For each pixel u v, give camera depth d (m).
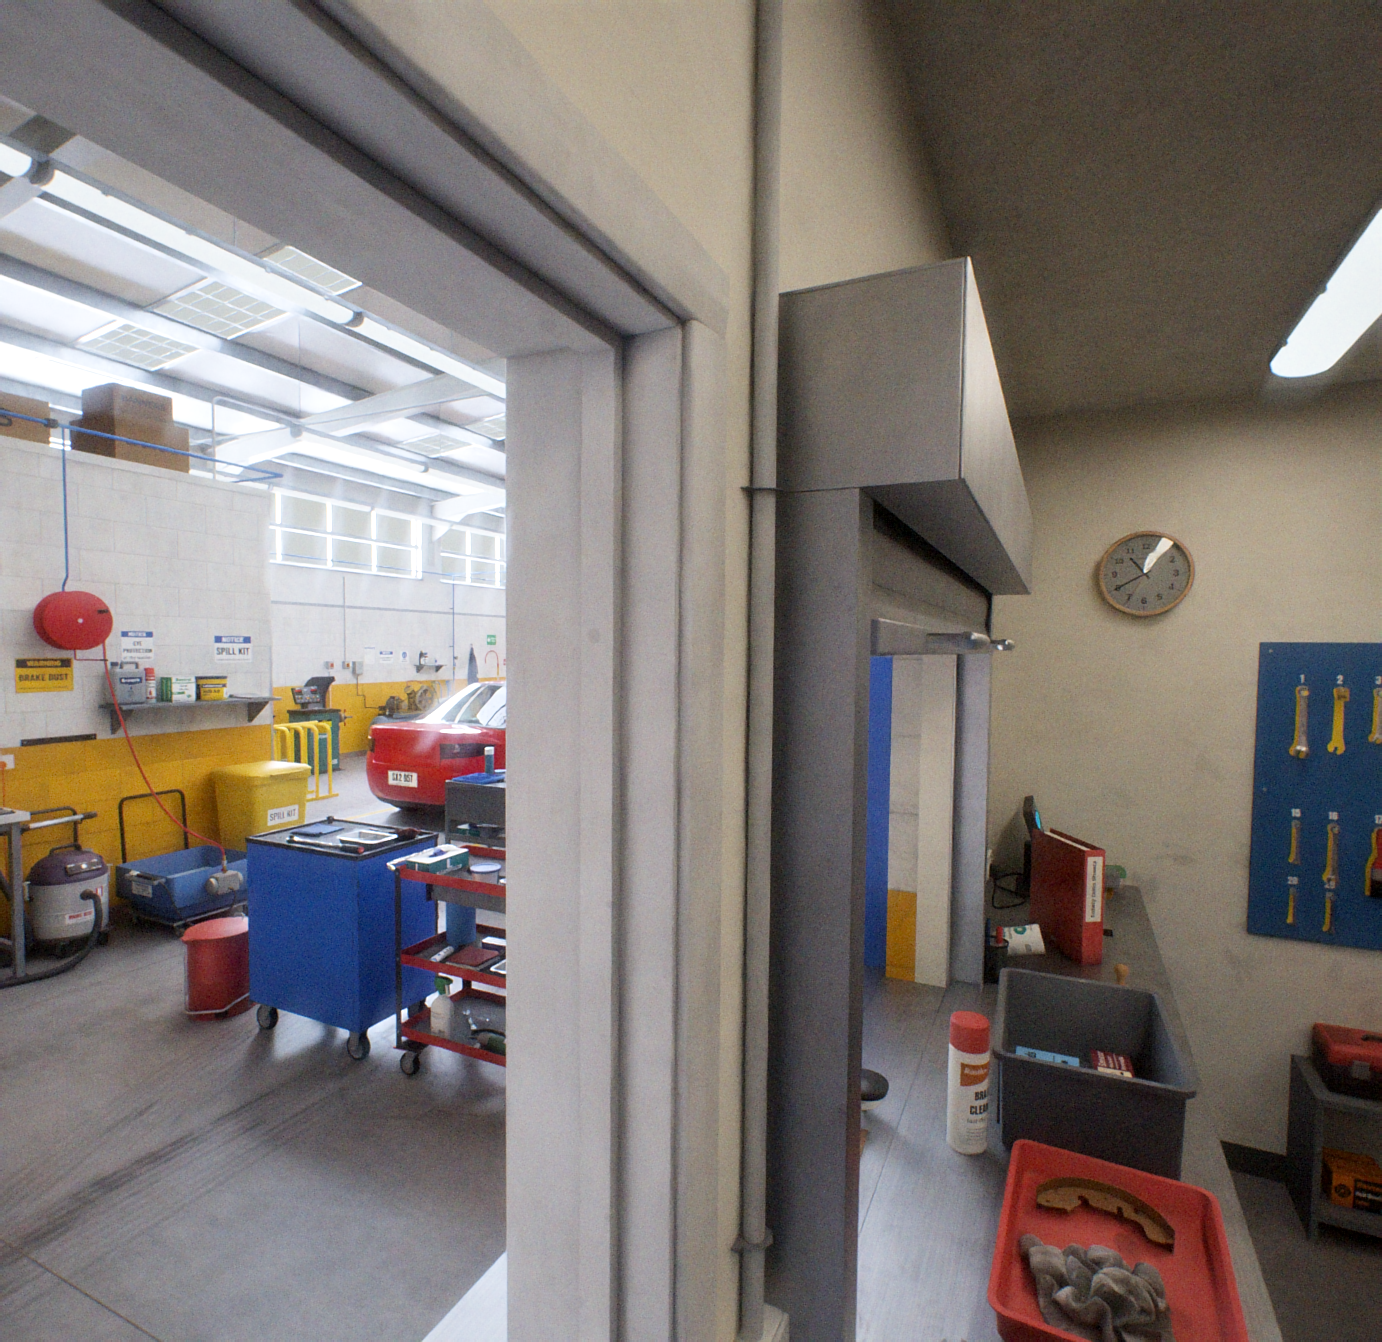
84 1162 2.733
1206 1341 0.958
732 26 0.606
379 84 0.308
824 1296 0.705
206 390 8.724
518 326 0.539
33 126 4.559
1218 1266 1.042
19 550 4.589
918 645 0.913
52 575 4.742
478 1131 2.929
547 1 0.397
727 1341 0.678
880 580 0.821
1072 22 1.093
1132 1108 1.247
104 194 3.302
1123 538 2.780
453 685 14.550
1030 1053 1.492
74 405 8.650
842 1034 0.688
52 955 4.534
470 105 0.334
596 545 0.559
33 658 4.665
